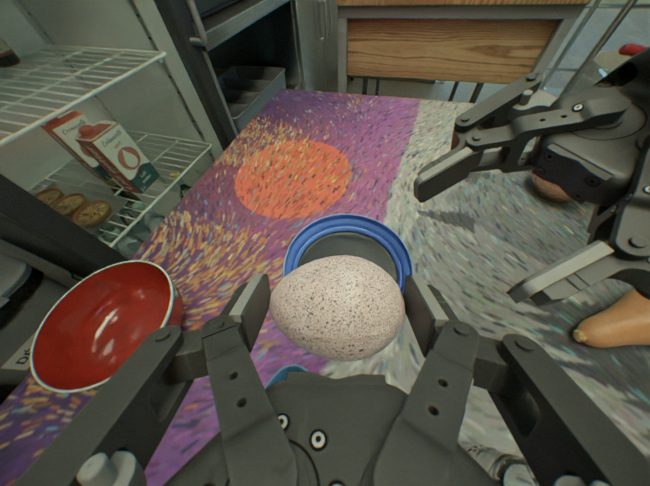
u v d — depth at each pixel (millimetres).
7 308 600
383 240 366
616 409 244
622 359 269
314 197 446
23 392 285
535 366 72
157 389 88
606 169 112
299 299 117
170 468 238
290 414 62
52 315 268
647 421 237
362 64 651
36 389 286
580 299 310
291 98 682
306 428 59
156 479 234
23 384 290
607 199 117
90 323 299
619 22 809
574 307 304
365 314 108
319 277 118
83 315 294
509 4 467
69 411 271
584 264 98
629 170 108
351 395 66
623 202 104
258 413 57
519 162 151
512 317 302
